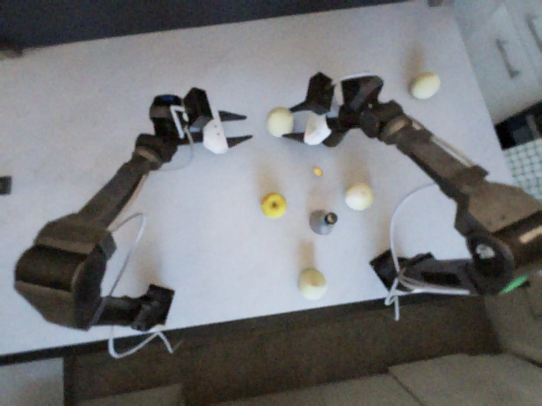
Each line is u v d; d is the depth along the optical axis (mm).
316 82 465
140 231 520
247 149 765
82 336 663
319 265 695
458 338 1480
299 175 748
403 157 757
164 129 508
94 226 339
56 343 660
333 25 854
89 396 1430
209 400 1423
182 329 667
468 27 1269
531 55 1021
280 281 688
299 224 719
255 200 733
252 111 791
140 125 783
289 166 754
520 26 1043
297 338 1485
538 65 1003
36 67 827
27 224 723
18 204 735
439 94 799
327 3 836
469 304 1517
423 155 379
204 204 732
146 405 1230
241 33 849
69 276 300
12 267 699
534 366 1180
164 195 738
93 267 326
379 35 844
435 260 499
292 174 749
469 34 1270
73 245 319
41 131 781
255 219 722
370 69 819
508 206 307
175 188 742
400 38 842
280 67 822
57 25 780
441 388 1113
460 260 427
